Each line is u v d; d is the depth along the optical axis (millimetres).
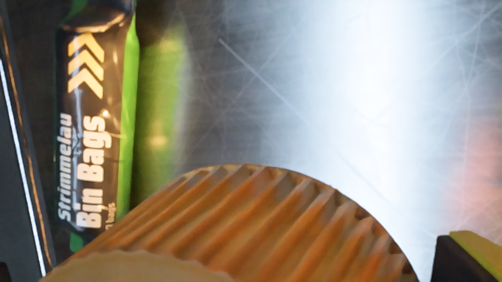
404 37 235
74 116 290
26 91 377
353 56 250
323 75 260
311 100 268
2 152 1810
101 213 321
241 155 300
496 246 64
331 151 271
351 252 58
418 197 255
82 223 320
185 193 63
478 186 239
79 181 308
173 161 327
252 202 60
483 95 226
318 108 267
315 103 267
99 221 323
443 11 224
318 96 265
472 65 225
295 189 66
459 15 221
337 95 260
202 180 67
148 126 329
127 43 285
